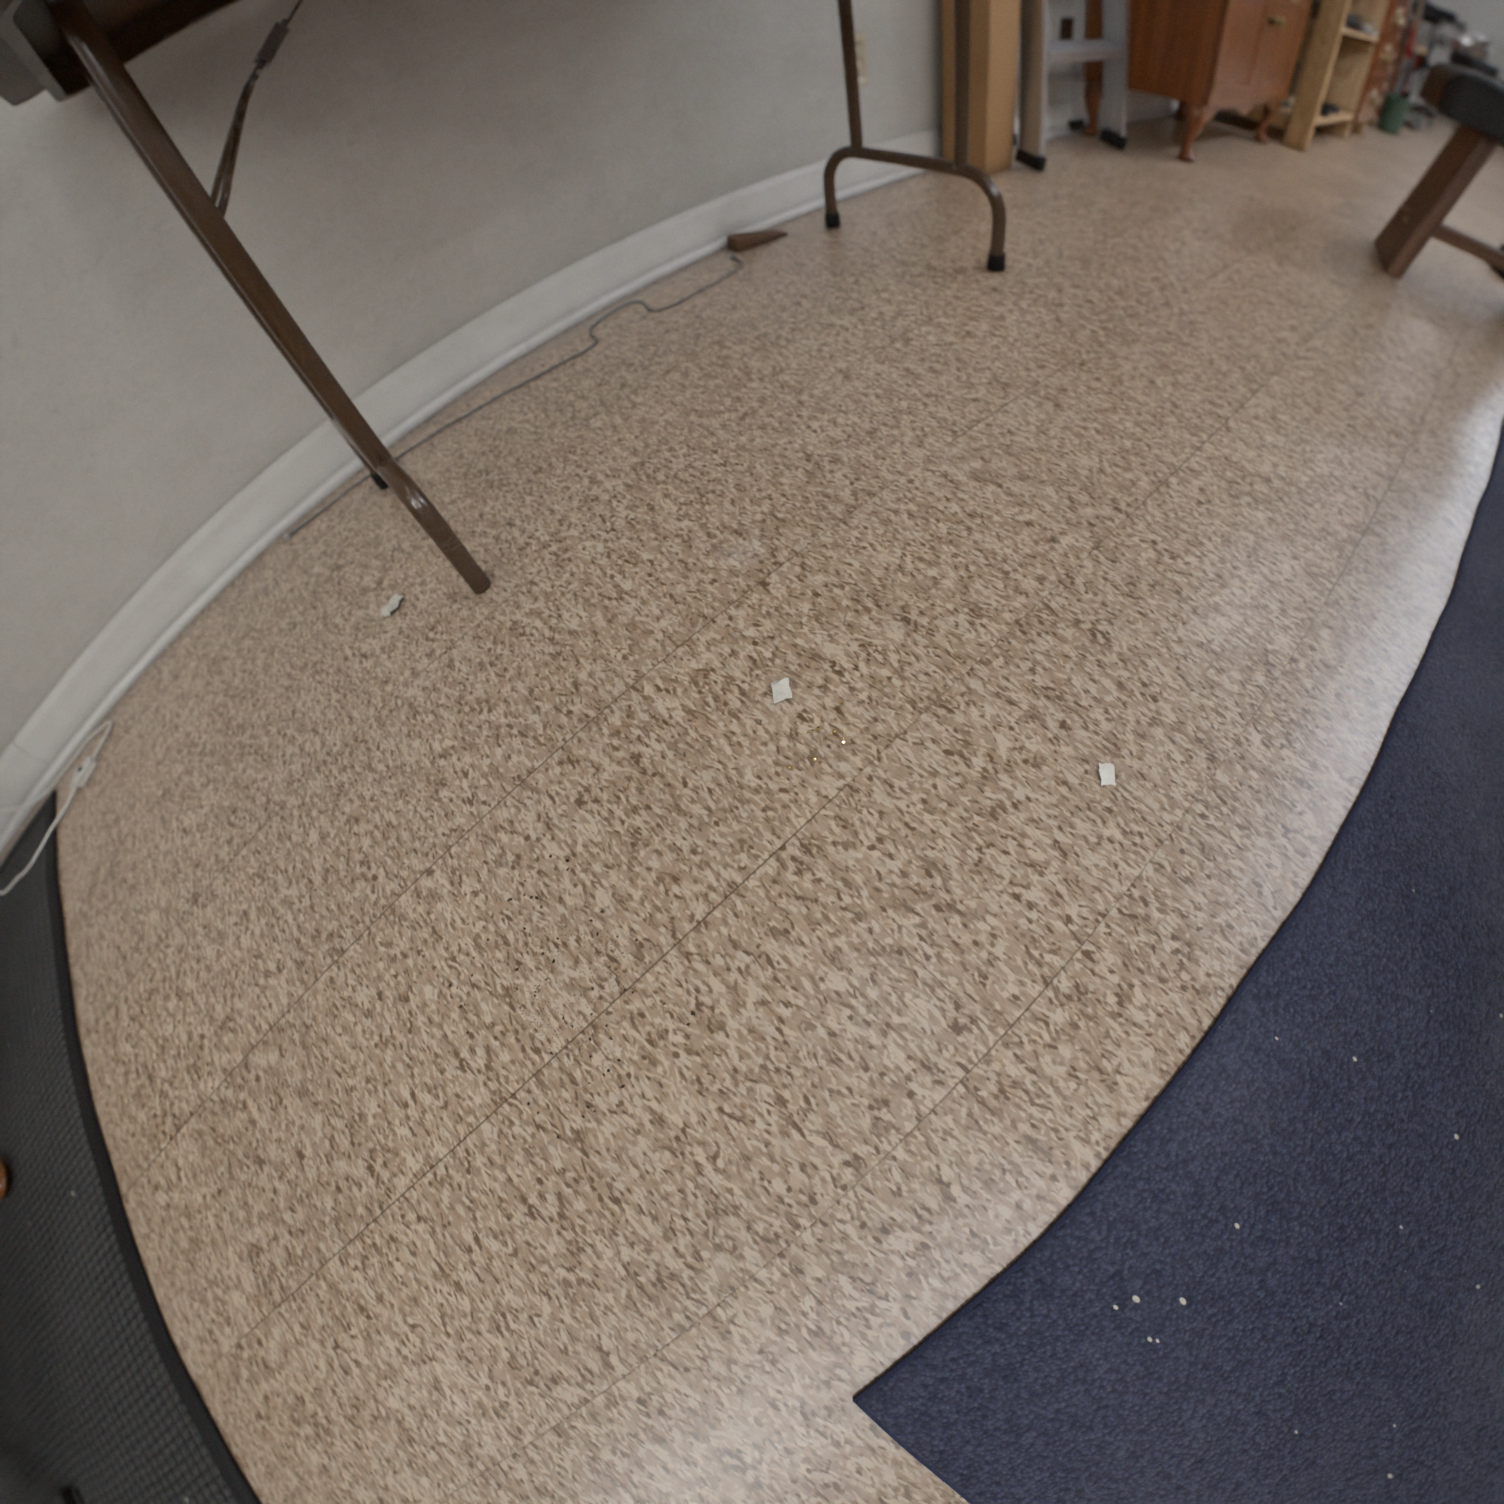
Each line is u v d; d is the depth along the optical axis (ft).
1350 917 1.361
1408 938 1.304
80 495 1.918
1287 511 1.938
